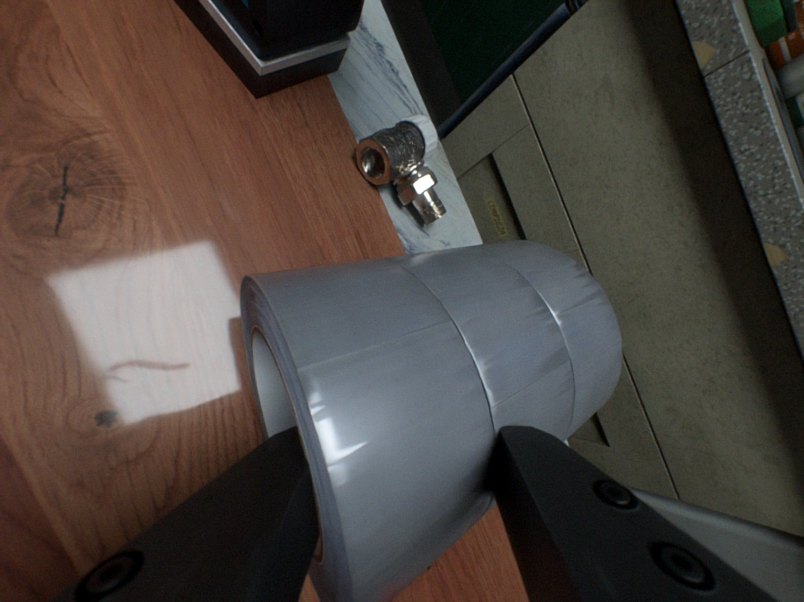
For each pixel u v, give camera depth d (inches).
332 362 2.79
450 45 41.54
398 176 8.47
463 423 3.22
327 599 3.59
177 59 6.56
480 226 21.26
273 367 5.48
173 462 5.31
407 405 2.92
